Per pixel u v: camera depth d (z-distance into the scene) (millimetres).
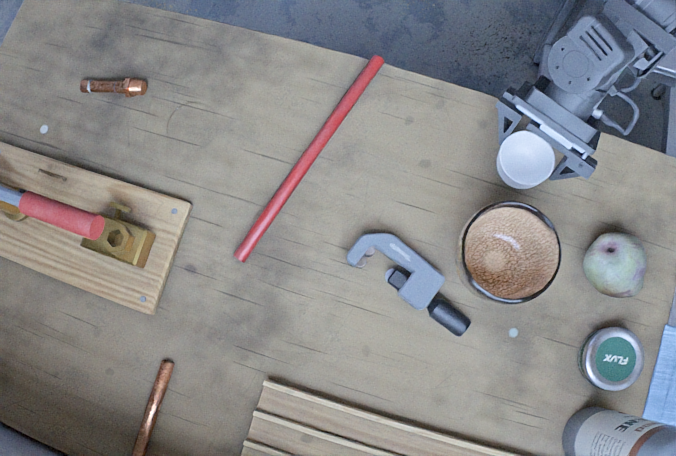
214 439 659
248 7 1737
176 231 689
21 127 741
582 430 592
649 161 709
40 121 742
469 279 592
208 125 732
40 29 770
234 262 698
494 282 671
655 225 693
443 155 716
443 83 735
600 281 631
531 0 1719
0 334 688
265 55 749
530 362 666
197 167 722
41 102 747
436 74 1677
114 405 669
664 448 423
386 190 710
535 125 628
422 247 696
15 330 689
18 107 747
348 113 730
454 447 639
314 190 712
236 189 715
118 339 684
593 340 638
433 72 1678
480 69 1677
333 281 691
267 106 735
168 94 742
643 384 656
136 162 726
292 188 700
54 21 772
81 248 688
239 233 705
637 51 530
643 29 516
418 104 730
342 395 666
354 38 1706
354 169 716
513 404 658
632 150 712
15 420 666
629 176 705
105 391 672
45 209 512
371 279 690
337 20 1719
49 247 690
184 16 764
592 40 509
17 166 712
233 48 752
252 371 673
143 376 675
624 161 709
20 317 692
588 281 682
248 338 681
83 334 686
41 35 768
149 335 684
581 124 604
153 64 752
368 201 708
